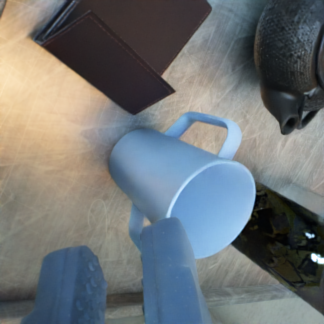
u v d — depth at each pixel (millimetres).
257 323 751
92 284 113
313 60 323
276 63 323
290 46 315
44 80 264
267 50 323
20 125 264
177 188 253
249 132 416
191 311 91
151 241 110
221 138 392
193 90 347
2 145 262
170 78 327
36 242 304
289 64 322
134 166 290
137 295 391
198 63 340
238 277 505
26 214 290
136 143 303
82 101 286
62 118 281
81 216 321
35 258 308
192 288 96
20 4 239
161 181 266
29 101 262
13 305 304
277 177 479
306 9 311
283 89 338
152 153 287
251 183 299
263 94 350
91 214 327
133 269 381
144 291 97
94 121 298
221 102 374
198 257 289
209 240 307
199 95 354
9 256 294
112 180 328
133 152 298
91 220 329
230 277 493
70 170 300
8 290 304
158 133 317
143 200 278
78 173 305
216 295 463
